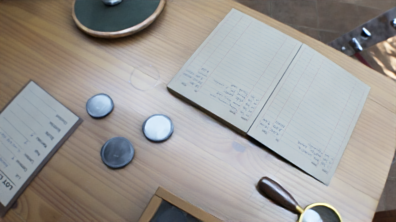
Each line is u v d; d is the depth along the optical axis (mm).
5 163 431
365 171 457
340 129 479
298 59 512
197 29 552
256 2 1624
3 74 499
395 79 1469
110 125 469
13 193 413
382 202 1211
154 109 483
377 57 1519
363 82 523
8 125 456
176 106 486
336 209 432
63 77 500
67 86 493
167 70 513
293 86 492
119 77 504
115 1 520
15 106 470
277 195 414
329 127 477
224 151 460
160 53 526
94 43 531
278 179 446
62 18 554
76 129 463
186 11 569
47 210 411
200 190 435
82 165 441
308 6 1636
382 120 494
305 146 459
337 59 540
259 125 460
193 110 485
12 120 460
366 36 932
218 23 560
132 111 480
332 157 460
